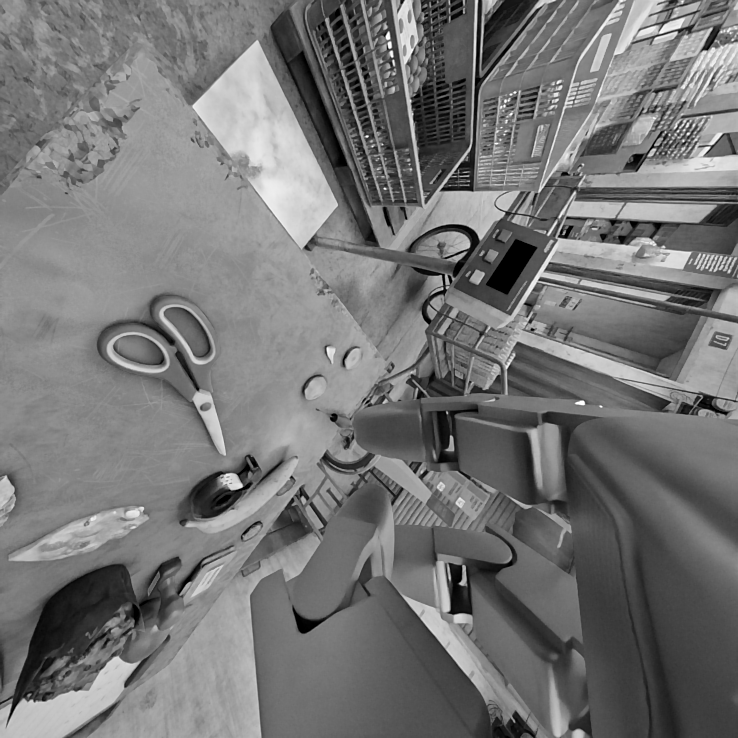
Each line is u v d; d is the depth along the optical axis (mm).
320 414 395
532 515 2304
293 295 239
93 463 173
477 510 2436
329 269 1193
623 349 4336
